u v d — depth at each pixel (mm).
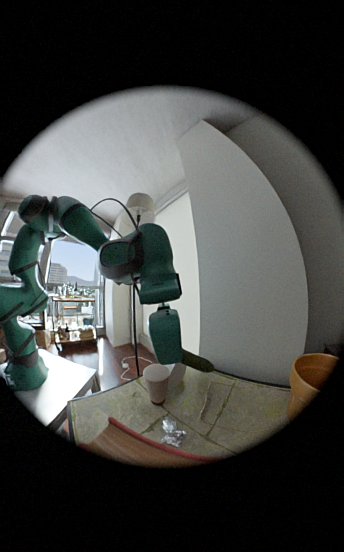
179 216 1306
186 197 1234
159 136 585
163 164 948
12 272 145
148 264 199
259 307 241
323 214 148
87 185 1060
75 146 464
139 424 98
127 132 500
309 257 231
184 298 1135
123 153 738
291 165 195
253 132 272
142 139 605
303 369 77
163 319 148
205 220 404
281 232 198
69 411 78
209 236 389
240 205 291
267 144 244
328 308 148
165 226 1509
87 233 249
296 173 192
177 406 149
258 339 224
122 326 1541
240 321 277
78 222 211
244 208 281
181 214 1281
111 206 1633
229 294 317
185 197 1248
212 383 211
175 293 147
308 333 199
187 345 1022
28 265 192
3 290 111
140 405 148
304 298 147
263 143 261
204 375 252
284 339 168
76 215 199
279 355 165
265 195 219
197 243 430
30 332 177
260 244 250
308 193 180
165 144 681
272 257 223
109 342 1501
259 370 193
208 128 349
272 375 158
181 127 482
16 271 154
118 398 159
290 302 176
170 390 203
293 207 261
